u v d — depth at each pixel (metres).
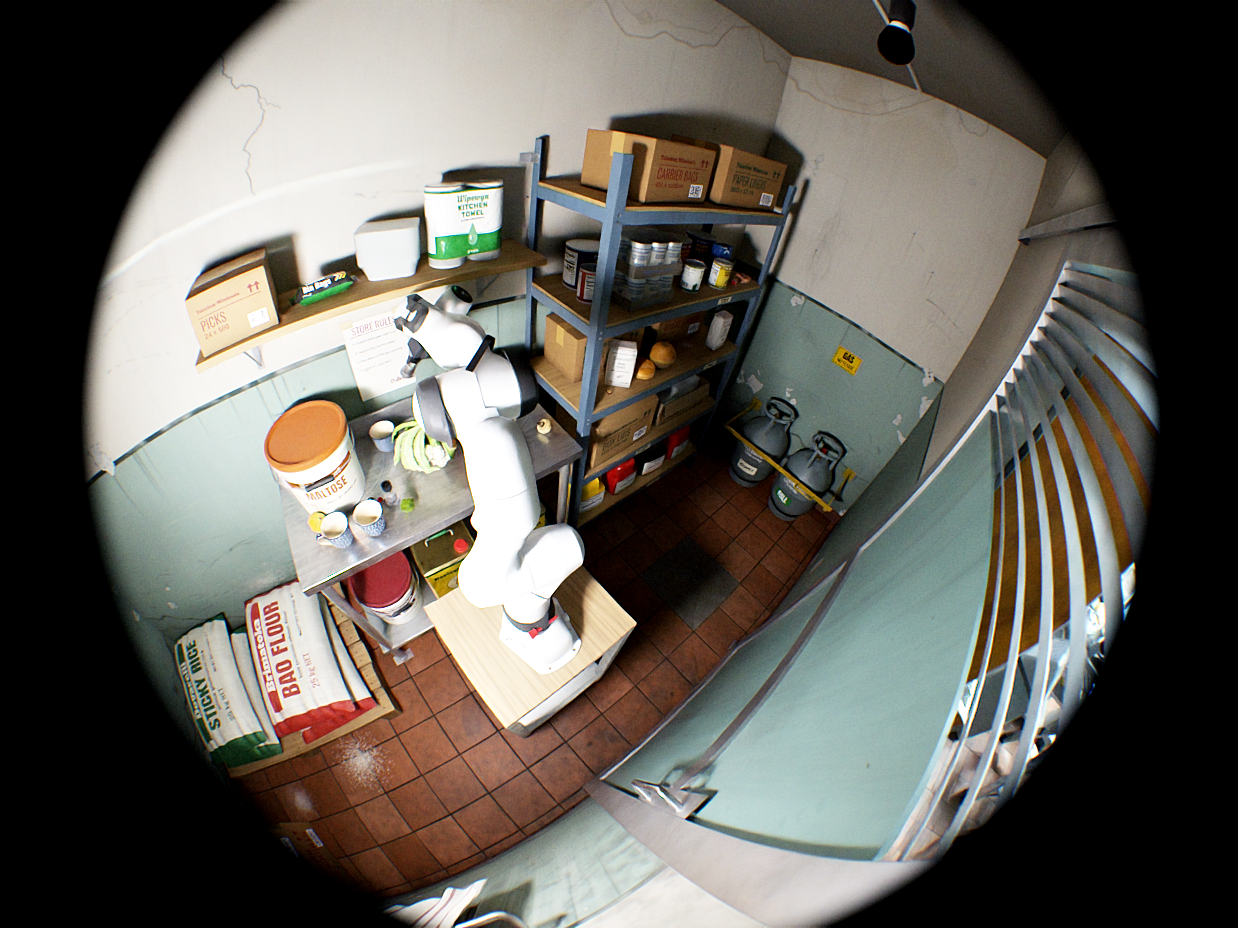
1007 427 0.569
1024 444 0.581
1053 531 0.505
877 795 0.159
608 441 1.654
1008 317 0.818
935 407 1.451
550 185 1.047
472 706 1.320
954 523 0.444
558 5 0.717
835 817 0.172
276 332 0.651
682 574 1.986
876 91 1.181
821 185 1.661
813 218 1.781
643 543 2.098
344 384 1.078
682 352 1.827
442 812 0.929
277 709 0.784
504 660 0.830
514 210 1.147
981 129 0.884
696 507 2.343
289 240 0.708
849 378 1.987
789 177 1.771
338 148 0.658
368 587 1.204
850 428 2.085
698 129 1.398
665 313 1.333
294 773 0.790
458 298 0.891
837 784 0.216
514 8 0.660
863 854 0.107
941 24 0.403
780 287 2.109
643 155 0.907
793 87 1.478
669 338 1.822
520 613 0.747
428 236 0.889
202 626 0.850
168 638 0.728
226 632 0.923
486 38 0.692
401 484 1.098
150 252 0.378
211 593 0.933
